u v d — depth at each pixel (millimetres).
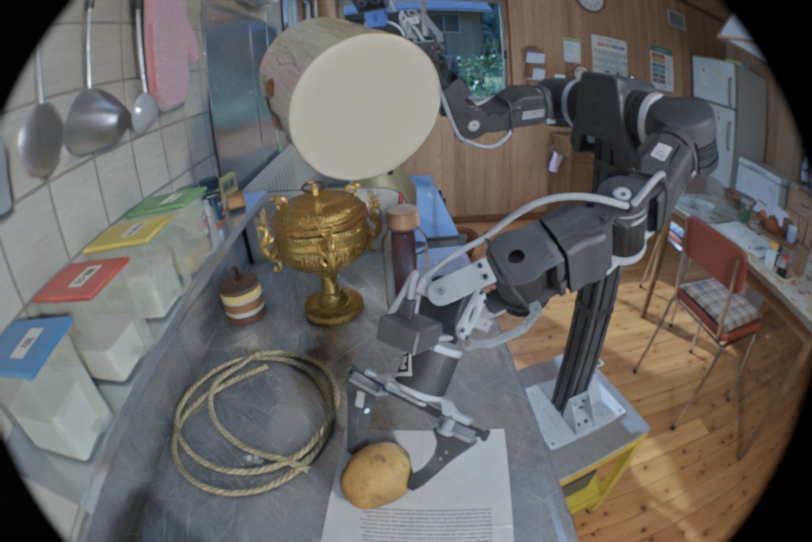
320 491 415
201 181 611
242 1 848
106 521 269
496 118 635
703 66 2212
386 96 288
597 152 589
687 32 2223
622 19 2261
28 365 164
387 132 313
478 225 3088
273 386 581
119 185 436
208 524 356
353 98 277
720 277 998
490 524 359
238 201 699
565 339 1815
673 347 1630
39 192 267
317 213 599
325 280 717
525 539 334
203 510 374
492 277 372
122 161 438
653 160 369
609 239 359
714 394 1289
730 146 2193
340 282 849
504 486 403
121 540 279
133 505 335
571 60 2488
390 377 423
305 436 493
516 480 409
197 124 688
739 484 835
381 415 524
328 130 287
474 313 410
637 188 348
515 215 359
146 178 510
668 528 829
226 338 693
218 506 383
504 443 461
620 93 468
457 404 531
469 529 357
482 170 2937
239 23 855
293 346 667
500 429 482
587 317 724
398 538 355
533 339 1844
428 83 296
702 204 1338
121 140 429
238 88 906
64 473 193
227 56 805
